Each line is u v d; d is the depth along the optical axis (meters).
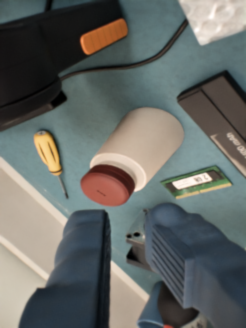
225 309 0.117
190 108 0.273
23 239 0.455
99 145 0.365
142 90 0.299
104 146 0.269
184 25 0.245
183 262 0.132
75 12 0.200
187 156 0.329
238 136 0.273
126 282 0.556
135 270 0.515
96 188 0.243
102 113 0.333
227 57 0.252
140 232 0.371
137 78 0.293
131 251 0.408
